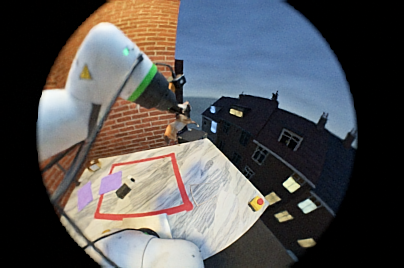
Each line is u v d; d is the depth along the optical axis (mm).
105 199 200
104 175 336
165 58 528
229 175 503
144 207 267
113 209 181
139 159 582
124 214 190
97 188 223
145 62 83
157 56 484
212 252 108
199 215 276
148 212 250
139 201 288
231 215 262
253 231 375
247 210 267
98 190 217
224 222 234
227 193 383
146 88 113
